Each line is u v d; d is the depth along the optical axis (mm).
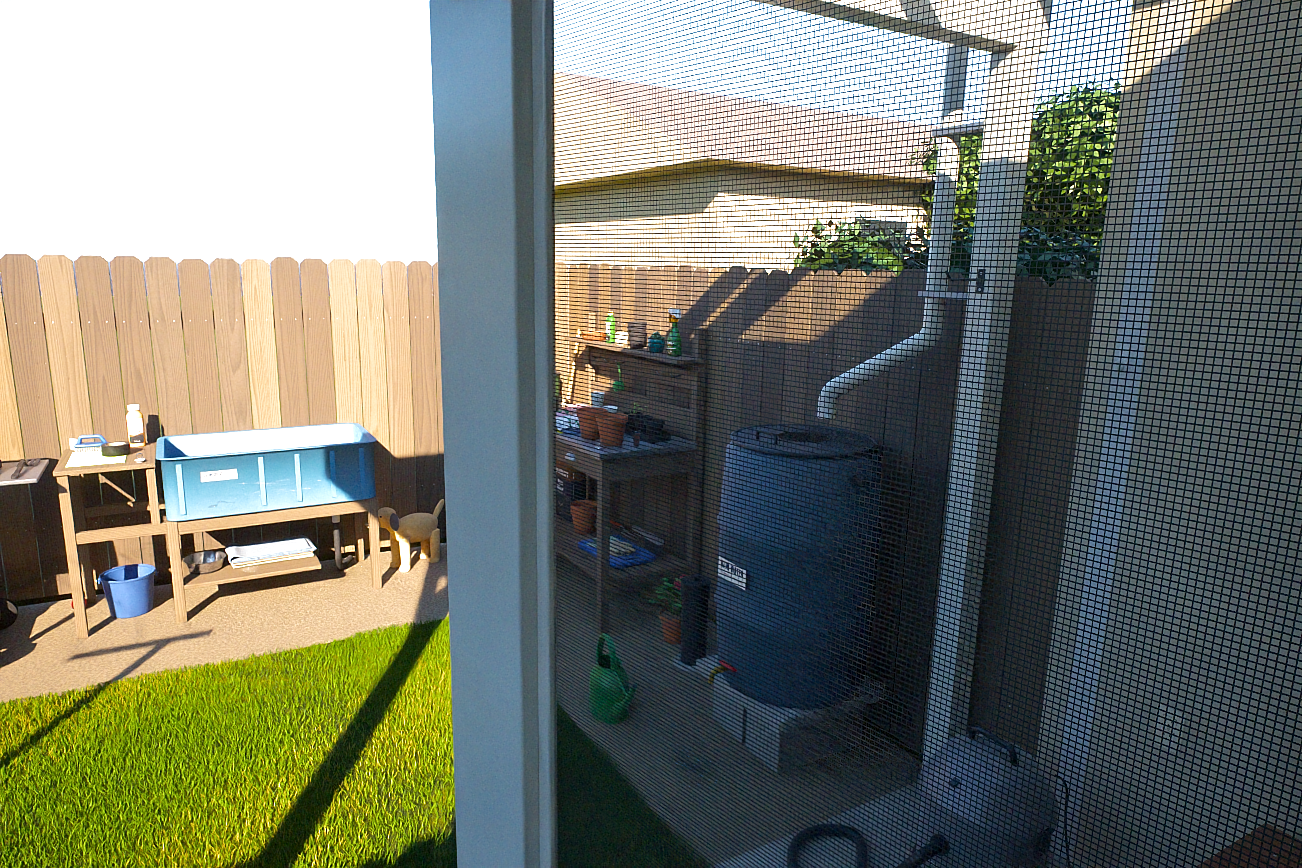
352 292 4527
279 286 4341
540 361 445
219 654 3587
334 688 3322
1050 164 8923
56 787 2673
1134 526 2171
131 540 4218
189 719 3080
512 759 499
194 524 3844
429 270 4711
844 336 3055
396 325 4677
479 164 445
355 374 4615
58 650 3594
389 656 3549
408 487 4885
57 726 3018
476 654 516
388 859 2370
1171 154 2014
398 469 4836
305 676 3386
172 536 3804
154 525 3774
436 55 464
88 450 3879
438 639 3750
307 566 4140
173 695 3224
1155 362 2088
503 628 488
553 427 466
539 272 435
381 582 4337
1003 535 2526
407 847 2432
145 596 3956
